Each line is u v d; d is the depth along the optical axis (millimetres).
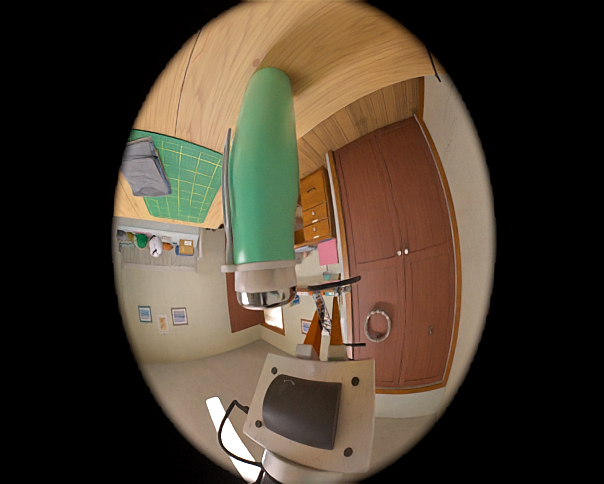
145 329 839
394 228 908
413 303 757
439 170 592
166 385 612
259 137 83
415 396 518
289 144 97
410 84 463
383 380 802
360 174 1122
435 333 569
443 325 528
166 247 1394
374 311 935
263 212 84
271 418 52
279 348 2614
